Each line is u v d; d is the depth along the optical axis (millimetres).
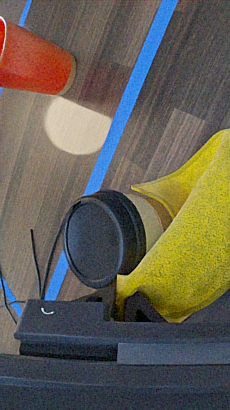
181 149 263
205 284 157
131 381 80
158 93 281
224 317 231
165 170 275
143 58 294
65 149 384
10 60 302
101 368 84
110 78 328
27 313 103
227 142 206
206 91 246
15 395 79
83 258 191
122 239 165
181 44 263
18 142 475
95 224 182
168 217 200
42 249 418
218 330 95
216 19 237
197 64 252
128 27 310
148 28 290
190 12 255
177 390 79
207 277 158
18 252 469
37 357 95
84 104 359
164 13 276
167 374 81
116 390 80
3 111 521
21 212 463
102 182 334
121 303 144
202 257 159
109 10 332
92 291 343
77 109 368
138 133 298
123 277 157
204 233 164
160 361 88
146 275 150
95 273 183
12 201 485
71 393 80
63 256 383
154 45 285
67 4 393
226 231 169
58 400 78
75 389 81
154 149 284
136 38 302
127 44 311
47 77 346
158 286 147
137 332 96
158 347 93
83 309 105
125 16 313
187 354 90
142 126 295
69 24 387
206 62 245
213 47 240
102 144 335
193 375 81
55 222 396
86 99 356
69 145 378
